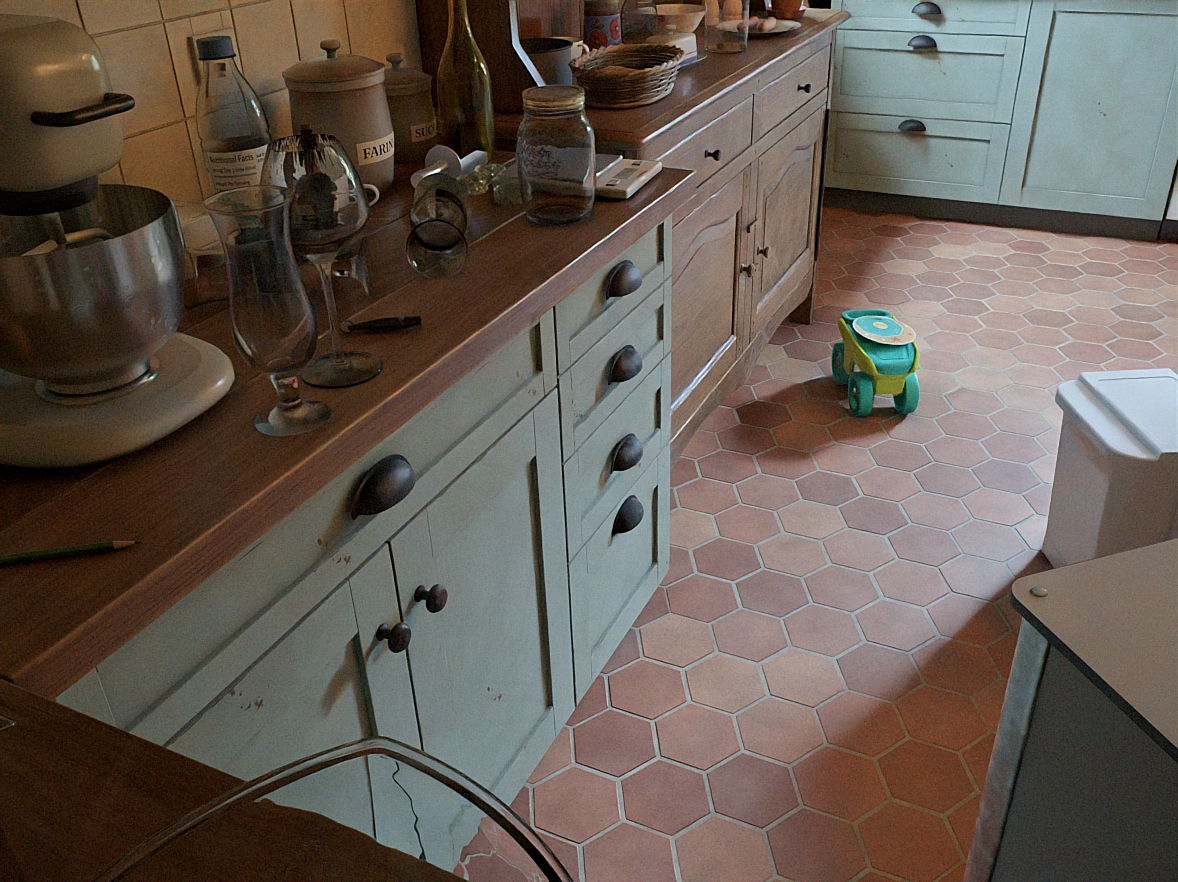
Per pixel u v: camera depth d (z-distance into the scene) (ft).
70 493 2.875
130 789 1.963
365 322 3.734
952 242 12.822
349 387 3.379
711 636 6.718
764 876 5.167
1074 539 6.860
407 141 5.598
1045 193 12.678
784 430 8.968
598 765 5.814
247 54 5.129
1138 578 2.536
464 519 4.181
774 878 5.159
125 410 3.035
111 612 2.459
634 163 5.302
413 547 3.871
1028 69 12.127
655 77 6.304
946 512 7.832
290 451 3.035
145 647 2.793
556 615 5.227
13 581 2.536
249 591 3.128
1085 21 11.678
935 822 5.414
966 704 6.126
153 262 2.922
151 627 2.763
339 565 3.473
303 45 5.464
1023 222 13.165
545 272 4.209
